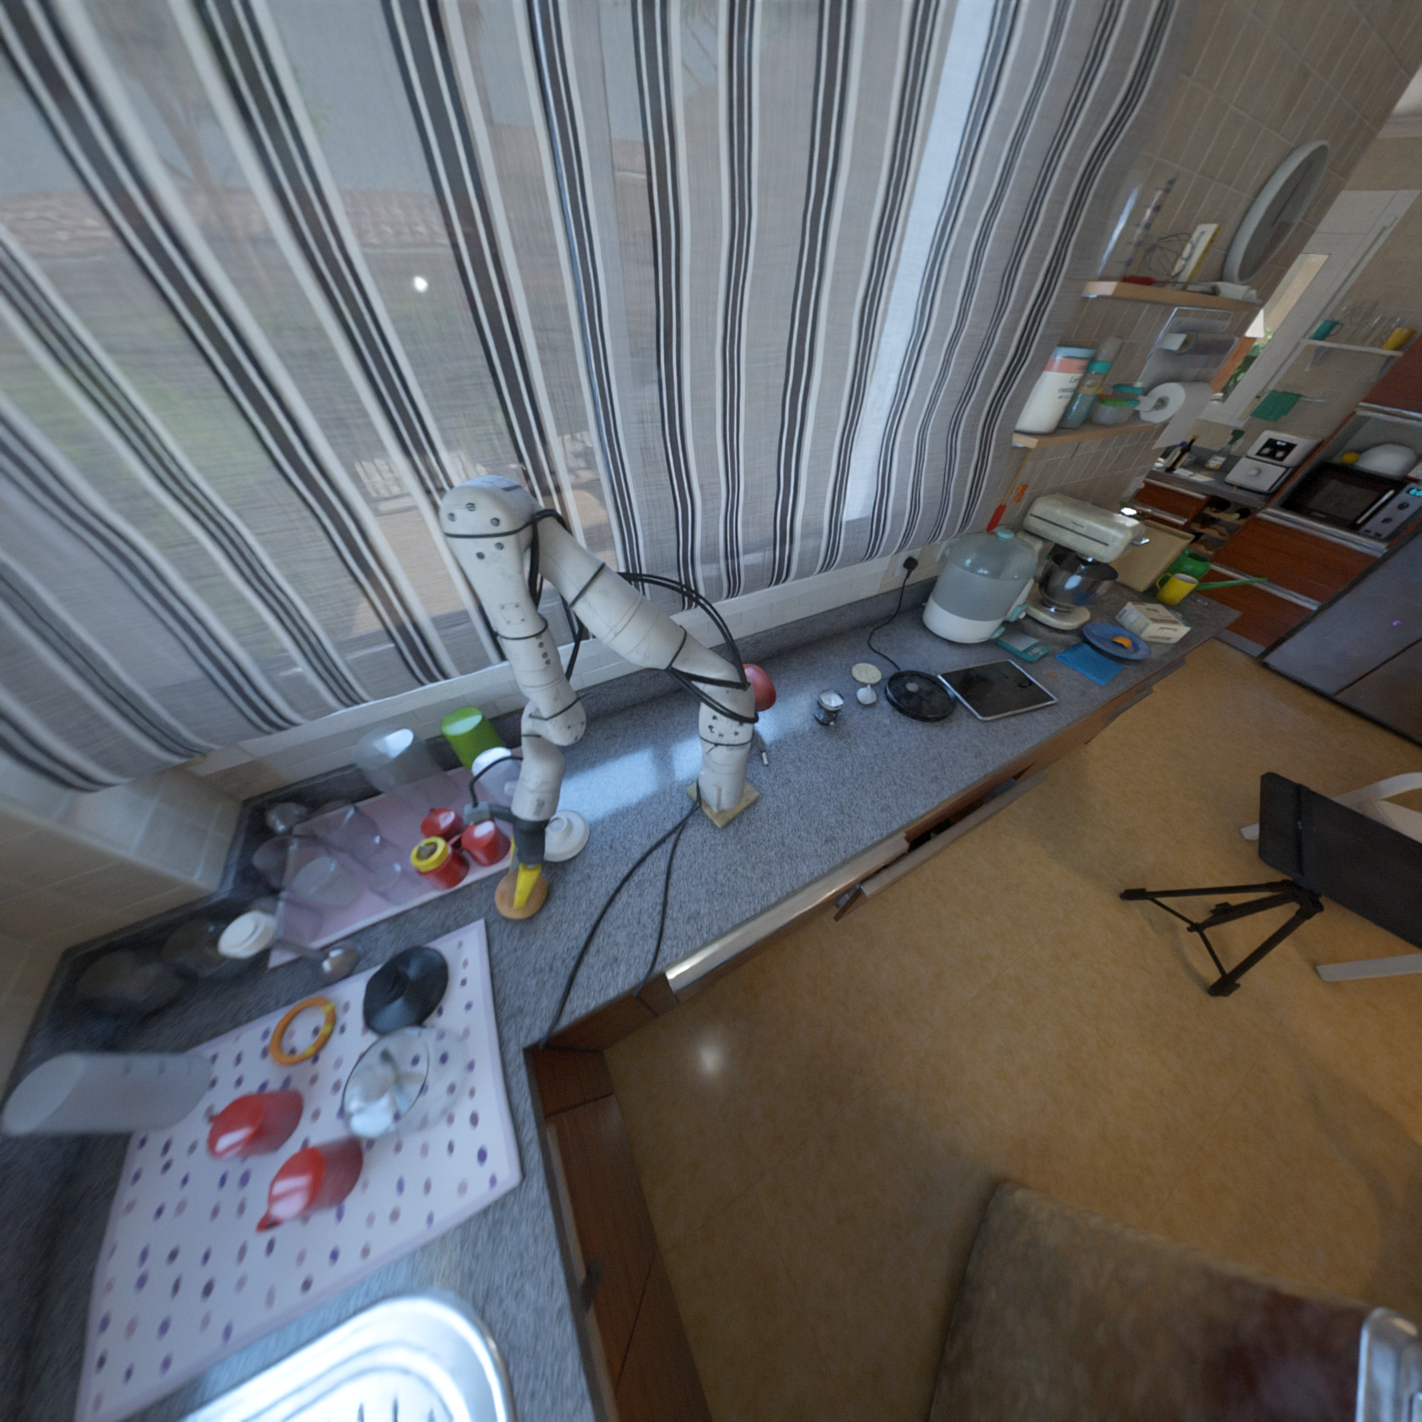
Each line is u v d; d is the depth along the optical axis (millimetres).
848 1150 1092
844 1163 1074
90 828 502
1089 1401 565
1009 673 1188
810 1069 1212
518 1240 465
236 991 626
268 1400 374
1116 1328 600
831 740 1013
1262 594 2522
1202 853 1700
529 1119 540
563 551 523
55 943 559
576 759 960
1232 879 1621
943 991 1355
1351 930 1479
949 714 1059
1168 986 1362
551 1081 702
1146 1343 555
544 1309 430
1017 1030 1280
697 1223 996
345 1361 396
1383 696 2147
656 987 866
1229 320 1227
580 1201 616
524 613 510
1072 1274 714
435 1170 500
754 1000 1332
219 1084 545
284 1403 375
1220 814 1833
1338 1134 1089
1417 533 2226
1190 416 1276
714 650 1095
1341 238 2095
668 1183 1044
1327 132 898
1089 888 1596
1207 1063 1215
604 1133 868
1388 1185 1010
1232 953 1431
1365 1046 1230
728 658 1143
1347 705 2329
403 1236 459
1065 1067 1215
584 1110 805
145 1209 457
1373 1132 1088
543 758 653
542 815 667
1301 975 1378
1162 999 1335
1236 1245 954
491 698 881
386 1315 419
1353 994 1333
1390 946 1436
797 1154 1086
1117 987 1361
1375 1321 399
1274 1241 955
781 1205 1020
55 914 533
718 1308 903
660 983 857
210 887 633
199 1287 420
